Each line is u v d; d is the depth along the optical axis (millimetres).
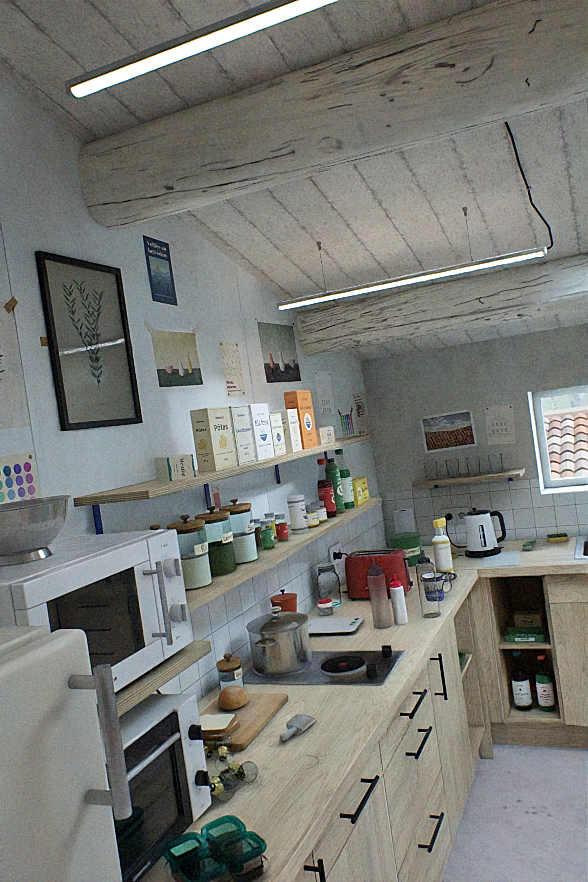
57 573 1242
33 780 843
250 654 2565
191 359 2454
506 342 3892
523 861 2665
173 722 1477
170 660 1535
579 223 2662
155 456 2194
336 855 1648
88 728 937
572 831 2801
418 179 2321
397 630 2656
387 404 4166
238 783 1681
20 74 1776
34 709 857
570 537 3819
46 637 932
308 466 3291
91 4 1574
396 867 2010
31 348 1767
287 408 2802
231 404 2682
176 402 2338
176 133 1894
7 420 1666
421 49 1640
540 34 1542
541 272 2950
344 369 3922
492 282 3025
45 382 1798
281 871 1330
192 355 2464
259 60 1765
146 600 1461
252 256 2811
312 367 3487
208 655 2312
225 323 2716
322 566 3101
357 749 1767
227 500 2567
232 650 2454
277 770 1718
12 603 1184
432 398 4065
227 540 2159
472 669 3421
